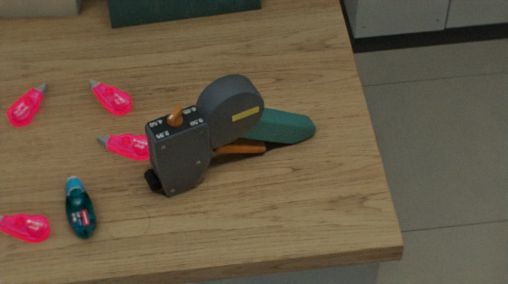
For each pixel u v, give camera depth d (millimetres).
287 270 1166
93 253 1155
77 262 1146
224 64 1374
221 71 1364
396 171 2352
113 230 1177
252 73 1360
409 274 2148
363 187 1215
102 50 1400
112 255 1152
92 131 1291
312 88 1337
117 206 1203
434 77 2572
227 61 1378
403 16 2498
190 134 1138
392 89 2545
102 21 1443
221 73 1361
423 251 2189
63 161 1255
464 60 2614
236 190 1216
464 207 2273
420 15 2502
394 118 2473
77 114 1313
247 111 1158
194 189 1219
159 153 1136
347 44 1397
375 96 2529
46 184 1230
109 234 1173
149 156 1186
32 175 1240
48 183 1231
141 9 1414
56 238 1171
